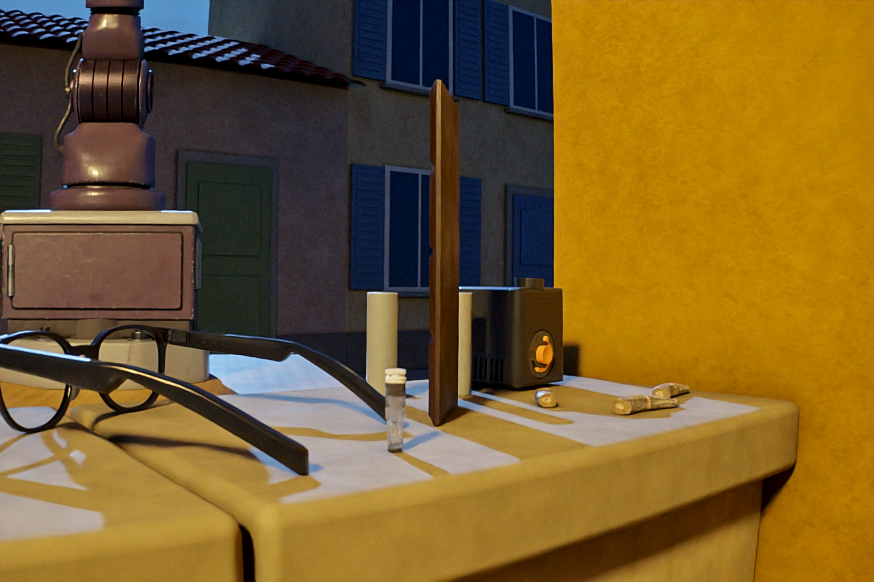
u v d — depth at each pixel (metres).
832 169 0.460
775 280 0.496
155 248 0.789
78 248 0.771
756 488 0.489
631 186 0.589
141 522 0.227
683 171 0.552
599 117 0.612
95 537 0.215
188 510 0.241
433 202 0.399
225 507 0.267
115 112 0.820
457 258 0.460
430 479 0.293
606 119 0.606
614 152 0.601
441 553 0.290
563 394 0.518
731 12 0.513
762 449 0.440
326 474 0.295
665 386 0.485
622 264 0.598
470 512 0.298
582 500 0.338
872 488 0.438
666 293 0.566
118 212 0.782
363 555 0.269
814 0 0.461
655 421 0.411
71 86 0.813
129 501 0.247
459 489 0.296
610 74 0.601
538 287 0.542
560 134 0.645
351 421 0.412
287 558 0.250
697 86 0.539
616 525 0.355
